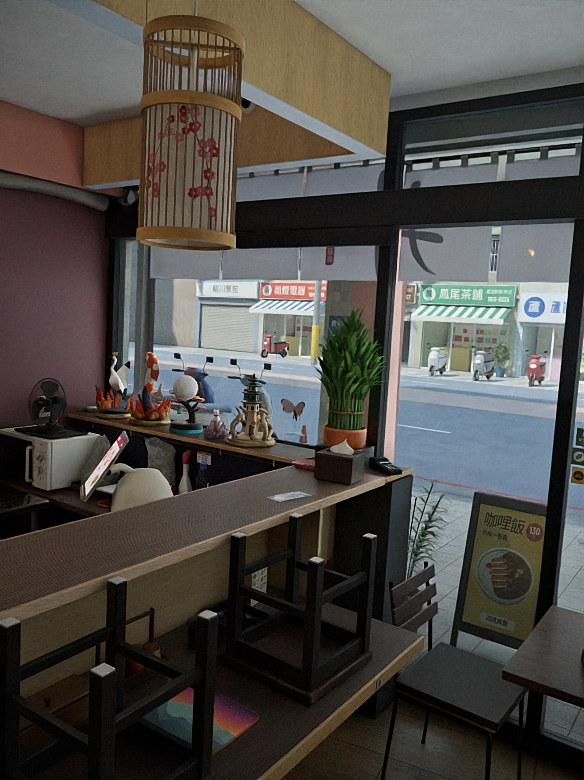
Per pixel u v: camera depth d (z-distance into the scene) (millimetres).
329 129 2339
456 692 2308
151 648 1859
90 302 4006
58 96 3142
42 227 3686
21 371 3672
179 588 2126
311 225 3151
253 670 1847
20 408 3690
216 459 3302
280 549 2477
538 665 1958
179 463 3457
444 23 2174
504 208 2613
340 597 2952
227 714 1672
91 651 1850
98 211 3985
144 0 1595
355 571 2899
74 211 3846
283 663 1798
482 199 2663
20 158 3358
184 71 2733
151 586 2020
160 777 1387
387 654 2035
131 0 1564
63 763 1412
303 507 2210
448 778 2525
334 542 2956
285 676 1796
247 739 1583
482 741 2766
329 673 1823
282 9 2033
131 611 1961
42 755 1377
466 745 2734
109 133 3527
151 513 2040
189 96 1269
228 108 1312
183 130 1286
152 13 1620
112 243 4052
